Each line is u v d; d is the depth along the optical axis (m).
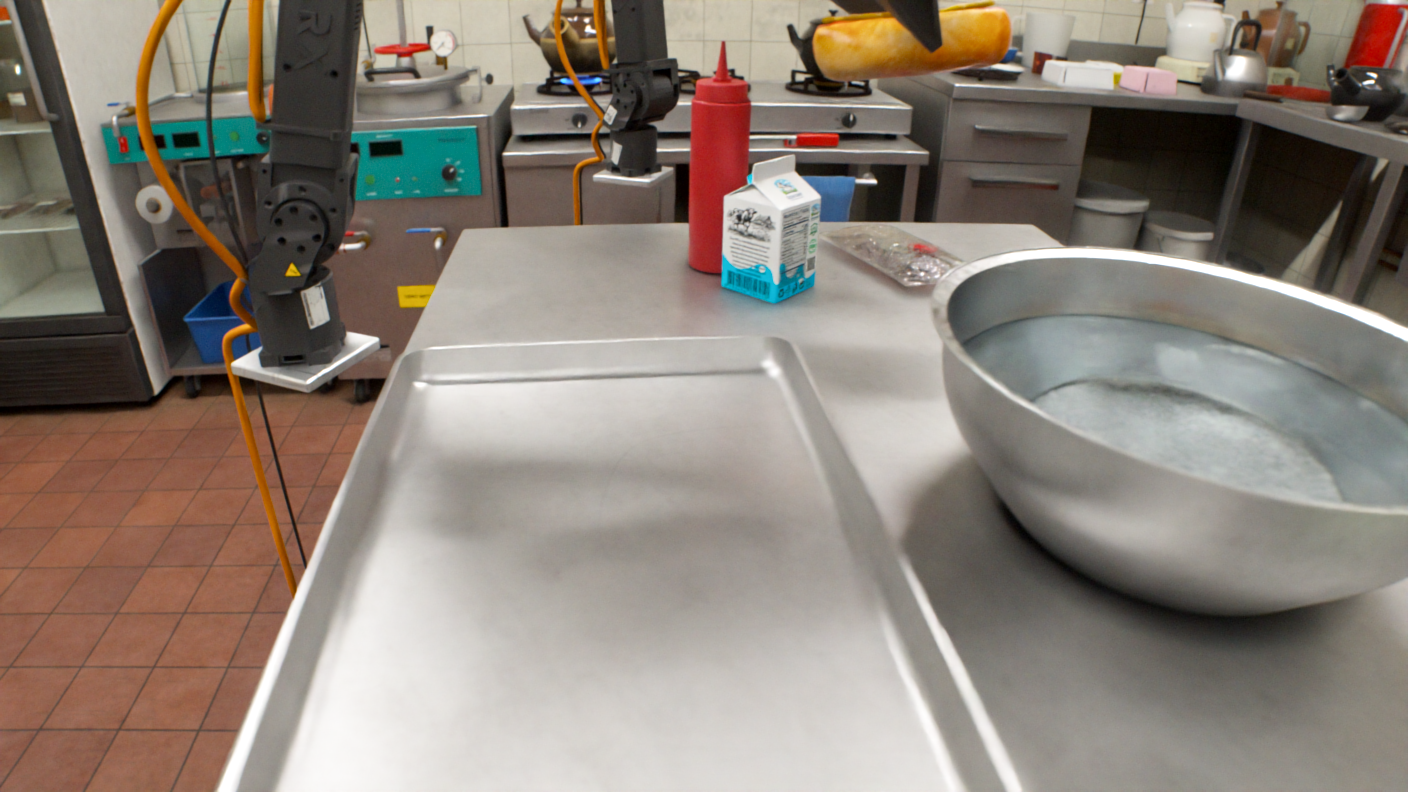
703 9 2.529
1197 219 2.654
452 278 0.770
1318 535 0.293
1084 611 0.387
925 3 0.557
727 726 0.328
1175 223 2.595
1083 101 2.102
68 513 1.880
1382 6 2.114
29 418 2.283
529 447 0.511
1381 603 0.385
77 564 1.717
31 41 1.806
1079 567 0.397
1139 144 2.840
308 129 0.515
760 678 0.351
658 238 0.874
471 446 0.511
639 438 0.521
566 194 2.147
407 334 2.263
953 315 0.476
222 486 1.998
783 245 0.697
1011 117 2.131
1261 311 0.497
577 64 2.216
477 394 0.569
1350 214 2.352
